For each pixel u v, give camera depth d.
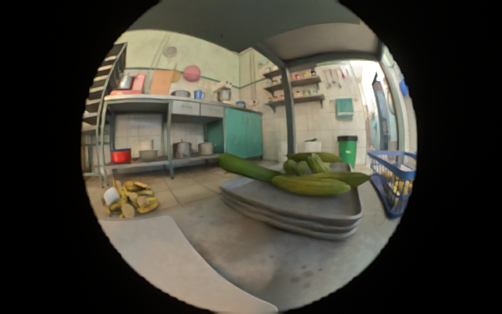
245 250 0.122
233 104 1.732
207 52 1.890
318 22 0.144
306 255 0.094
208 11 0.132
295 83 1.658
